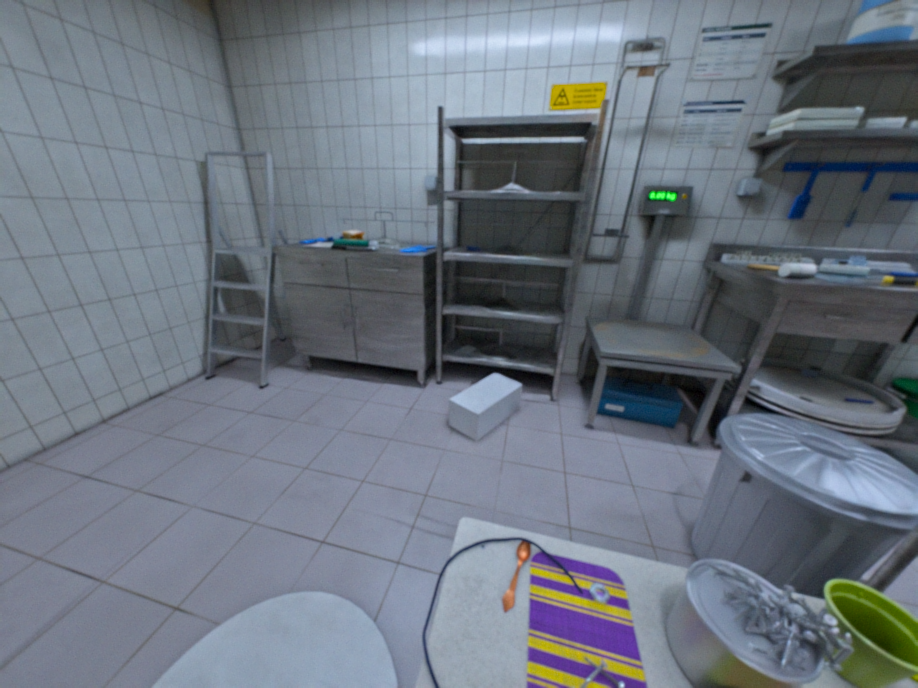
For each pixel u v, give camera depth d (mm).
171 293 2043
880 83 1525
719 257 1925
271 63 2120
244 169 2434
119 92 1683
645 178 1882
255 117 2280
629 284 2121
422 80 1957
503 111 1920
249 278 2499
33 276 1470
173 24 1880
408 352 2093
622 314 2204
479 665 398
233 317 2182
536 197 1704
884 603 403
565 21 1703
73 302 1609
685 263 1999
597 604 463
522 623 440
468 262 2317
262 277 2715
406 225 2321
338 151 2235
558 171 1971
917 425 1623
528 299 2317
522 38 1771
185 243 2088
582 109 1828
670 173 1845
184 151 2018
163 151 1908
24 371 1478
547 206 2059
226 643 893
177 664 850
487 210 2153
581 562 518
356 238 2214
